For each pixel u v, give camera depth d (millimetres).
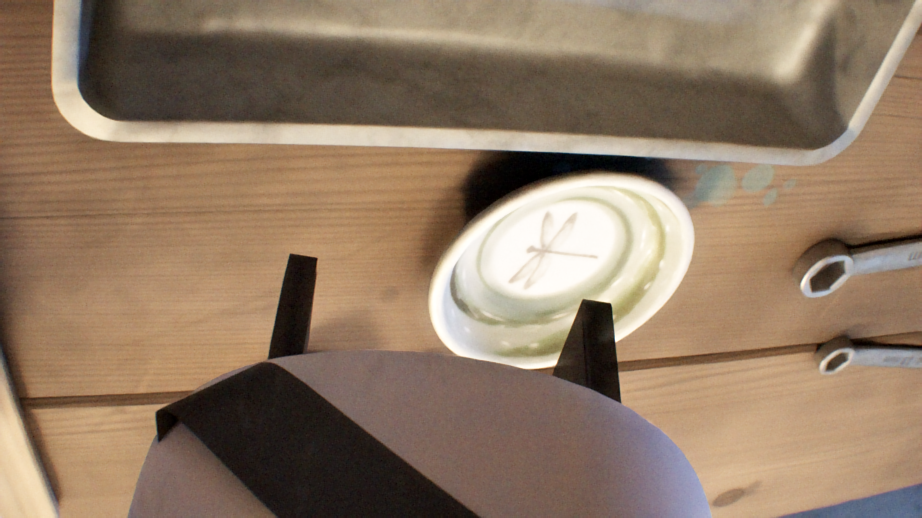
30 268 307
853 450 588
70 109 229
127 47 251
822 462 586
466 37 286
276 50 267
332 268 346
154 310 337
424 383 109
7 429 345
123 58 249
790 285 432
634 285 374
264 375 109
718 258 402
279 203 318
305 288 136
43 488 377
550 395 113
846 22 306
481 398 109
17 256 301
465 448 103
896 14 286
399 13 274
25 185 283
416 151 318
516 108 282
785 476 583
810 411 528
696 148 300
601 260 366
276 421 101
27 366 339
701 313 427
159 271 324
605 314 144
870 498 3066
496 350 370
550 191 311
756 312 439
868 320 476
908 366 518
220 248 325
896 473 644
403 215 337
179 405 106
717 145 301
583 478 105
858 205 404
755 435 529
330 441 98
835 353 473
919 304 481
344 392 108
